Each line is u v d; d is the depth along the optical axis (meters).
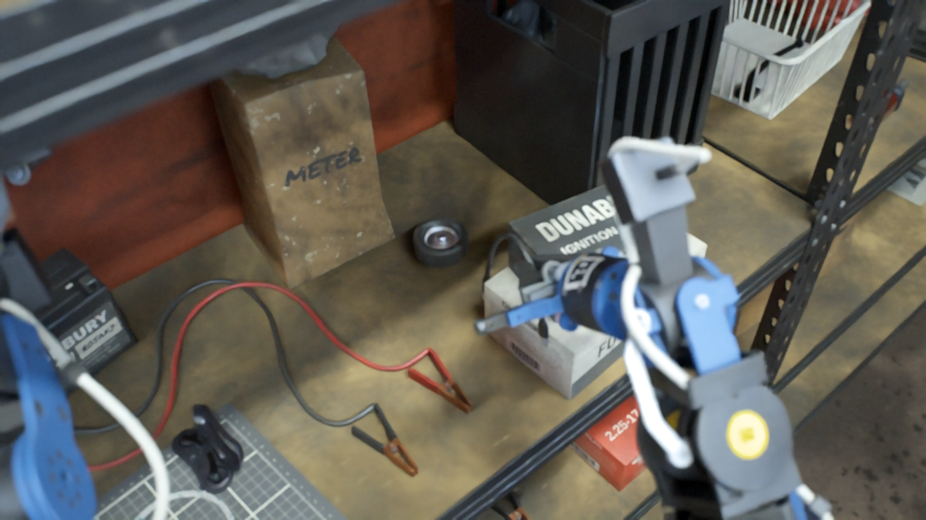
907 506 1.560
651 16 0.756
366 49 0.953
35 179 0.771
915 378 1.777
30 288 0.477
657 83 0.830
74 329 0.753
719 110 1.087
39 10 0.253
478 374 0.788
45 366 0.438
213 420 0.714
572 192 0.905
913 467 1.620
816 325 1.325
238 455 0.691
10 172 0.572
